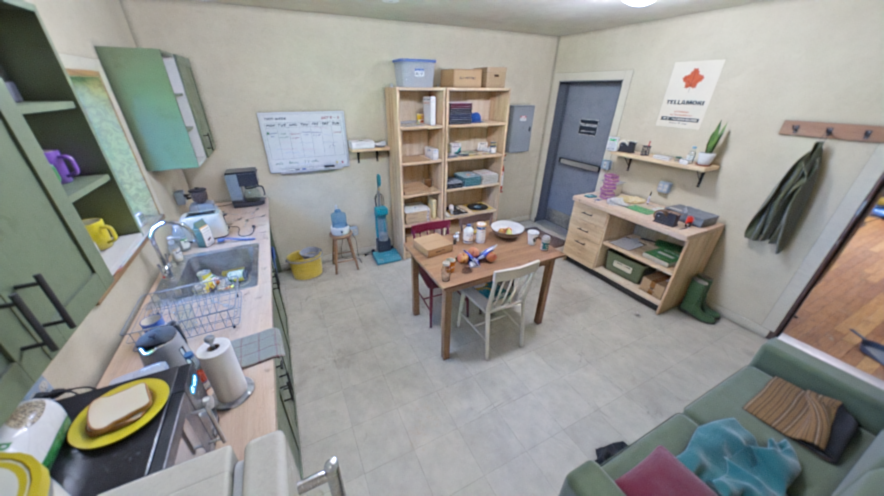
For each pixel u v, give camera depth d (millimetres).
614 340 2697
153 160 2096
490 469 1778
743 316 2847
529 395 2208
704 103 2795
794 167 2333
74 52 1575
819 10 2134
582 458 1834
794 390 1729
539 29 3536
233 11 2575
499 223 2883
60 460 694
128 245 1089
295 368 2405
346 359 2488
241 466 408
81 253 816
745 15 2456
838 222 2238
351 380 2310
